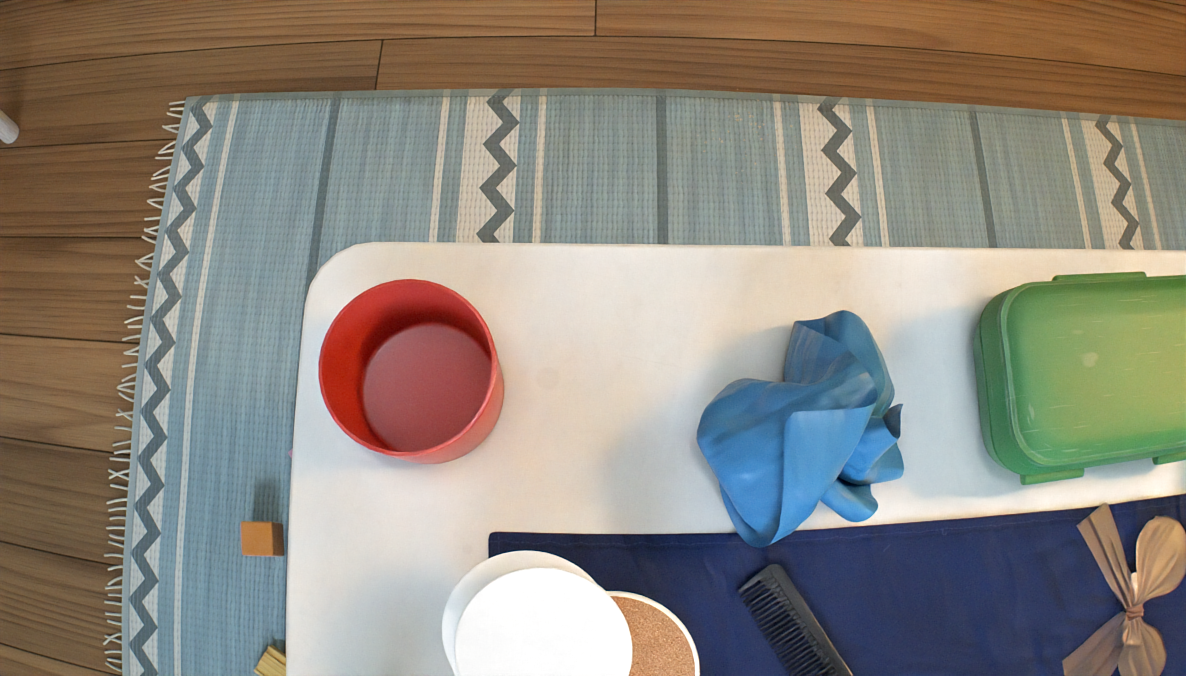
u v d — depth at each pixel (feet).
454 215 3.577
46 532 3.110
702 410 1.614
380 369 1.627
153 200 3.613
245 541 3.003
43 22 3.981
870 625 1.471
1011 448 1.438
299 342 3.397
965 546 1.516
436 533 1.536
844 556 1.517
